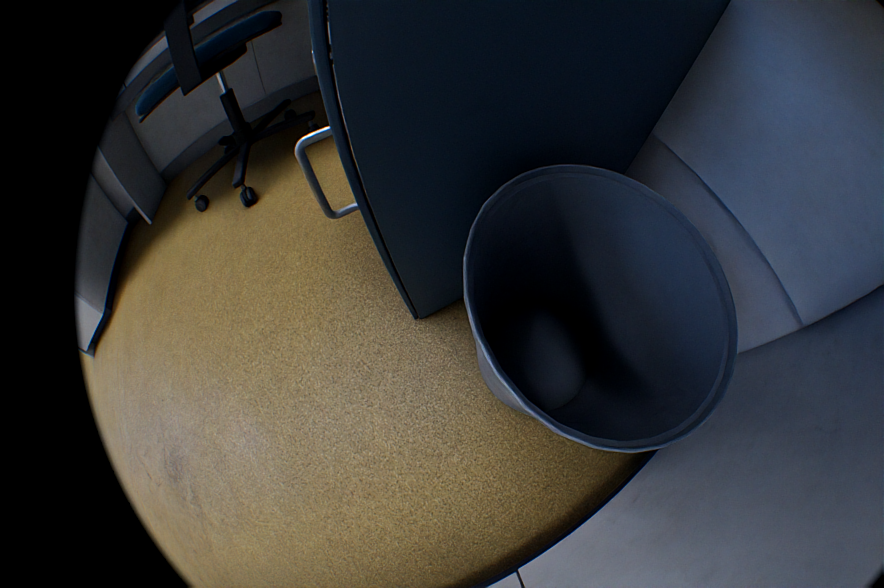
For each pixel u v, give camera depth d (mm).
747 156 228
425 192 201
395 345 390
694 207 354
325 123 606
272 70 455
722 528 110
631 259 317
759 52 131
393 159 153
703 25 146
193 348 221
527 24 110
